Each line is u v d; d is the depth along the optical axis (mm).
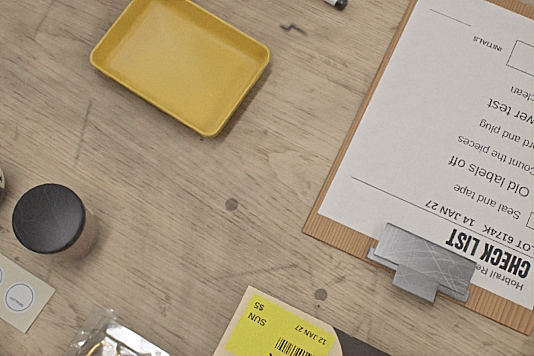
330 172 732
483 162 734
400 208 722
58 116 751
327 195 726
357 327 696
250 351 610
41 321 698
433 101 751
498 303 698
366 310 700
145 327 696
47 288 704
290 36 774
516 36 769
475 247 712
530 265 707
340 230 717
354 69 764
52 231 650
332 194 726
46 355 690
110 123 749
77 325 697
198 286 706
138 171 736
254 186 732
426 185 728
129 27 769
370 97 753
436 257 698
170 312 700
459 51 765
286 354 609
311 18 779
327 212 721
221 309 700
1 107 754
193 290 705
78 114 752
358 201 724
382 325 696
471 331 694
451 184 728
